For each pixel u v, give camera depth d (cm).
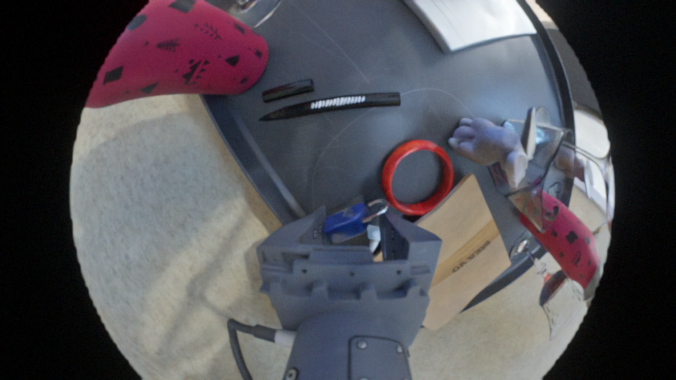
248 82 10.2
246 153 13.3
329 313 6.2
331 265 6.4
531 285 18.0
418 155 13.8
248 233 15.4
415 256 8.0
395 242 10.0
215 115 10.7
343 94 12.1
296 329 6.7
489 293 21.1
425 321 24.1
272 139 14.1
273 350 9.9
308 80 10.9
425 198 15.5
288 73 11.4
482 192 14.6
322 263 6.5
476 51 8.4
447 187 13.3
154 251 5.9
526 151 5.1
